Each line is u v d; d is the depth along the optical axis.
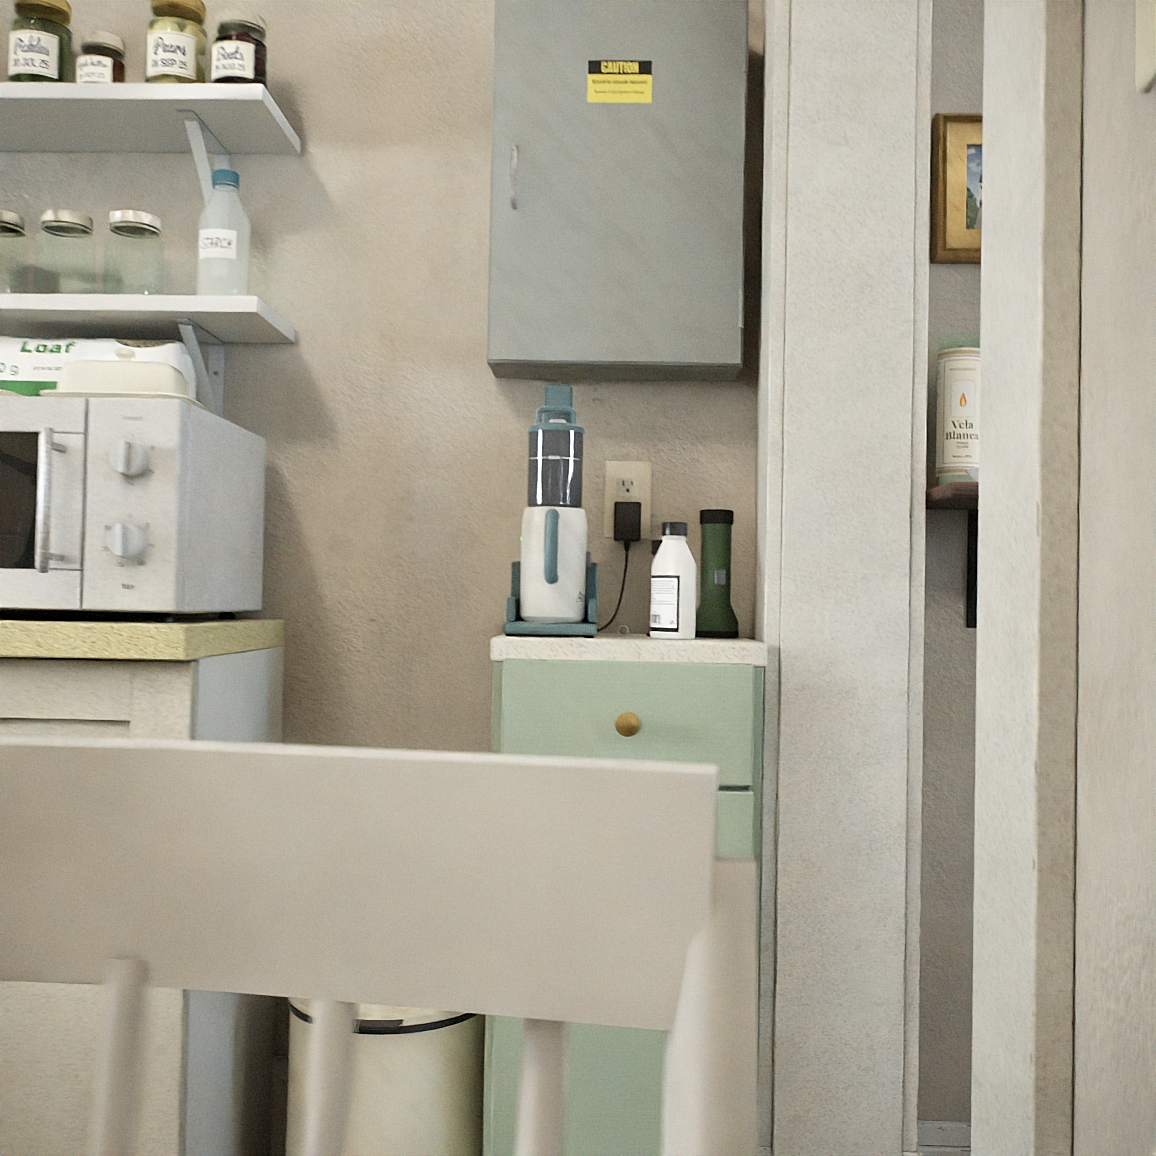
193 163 1.819
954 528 1.622
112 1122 0.367
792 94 1.513
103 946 0.380
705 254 1.666
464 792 0.363
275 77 1.819
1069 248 0.557
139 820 0.380
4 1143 1.385
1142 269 0.493
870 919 1.483
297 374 1.806
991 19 0.636
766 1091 1.487
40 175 1.826
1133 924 0.490
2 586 1.413
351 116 1.814
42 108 1.657
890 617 1.492
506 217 1.676
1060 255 0.557
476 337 1.799
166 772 0.380
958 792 1.612
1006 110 0.608
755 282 1.789
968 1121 1.601
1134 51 0.505
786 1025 1.483
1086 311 0.551
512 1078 1.451
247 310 1.606
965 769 1.613
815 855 1.488
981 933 0.623
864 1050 1.480
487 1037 1.473
